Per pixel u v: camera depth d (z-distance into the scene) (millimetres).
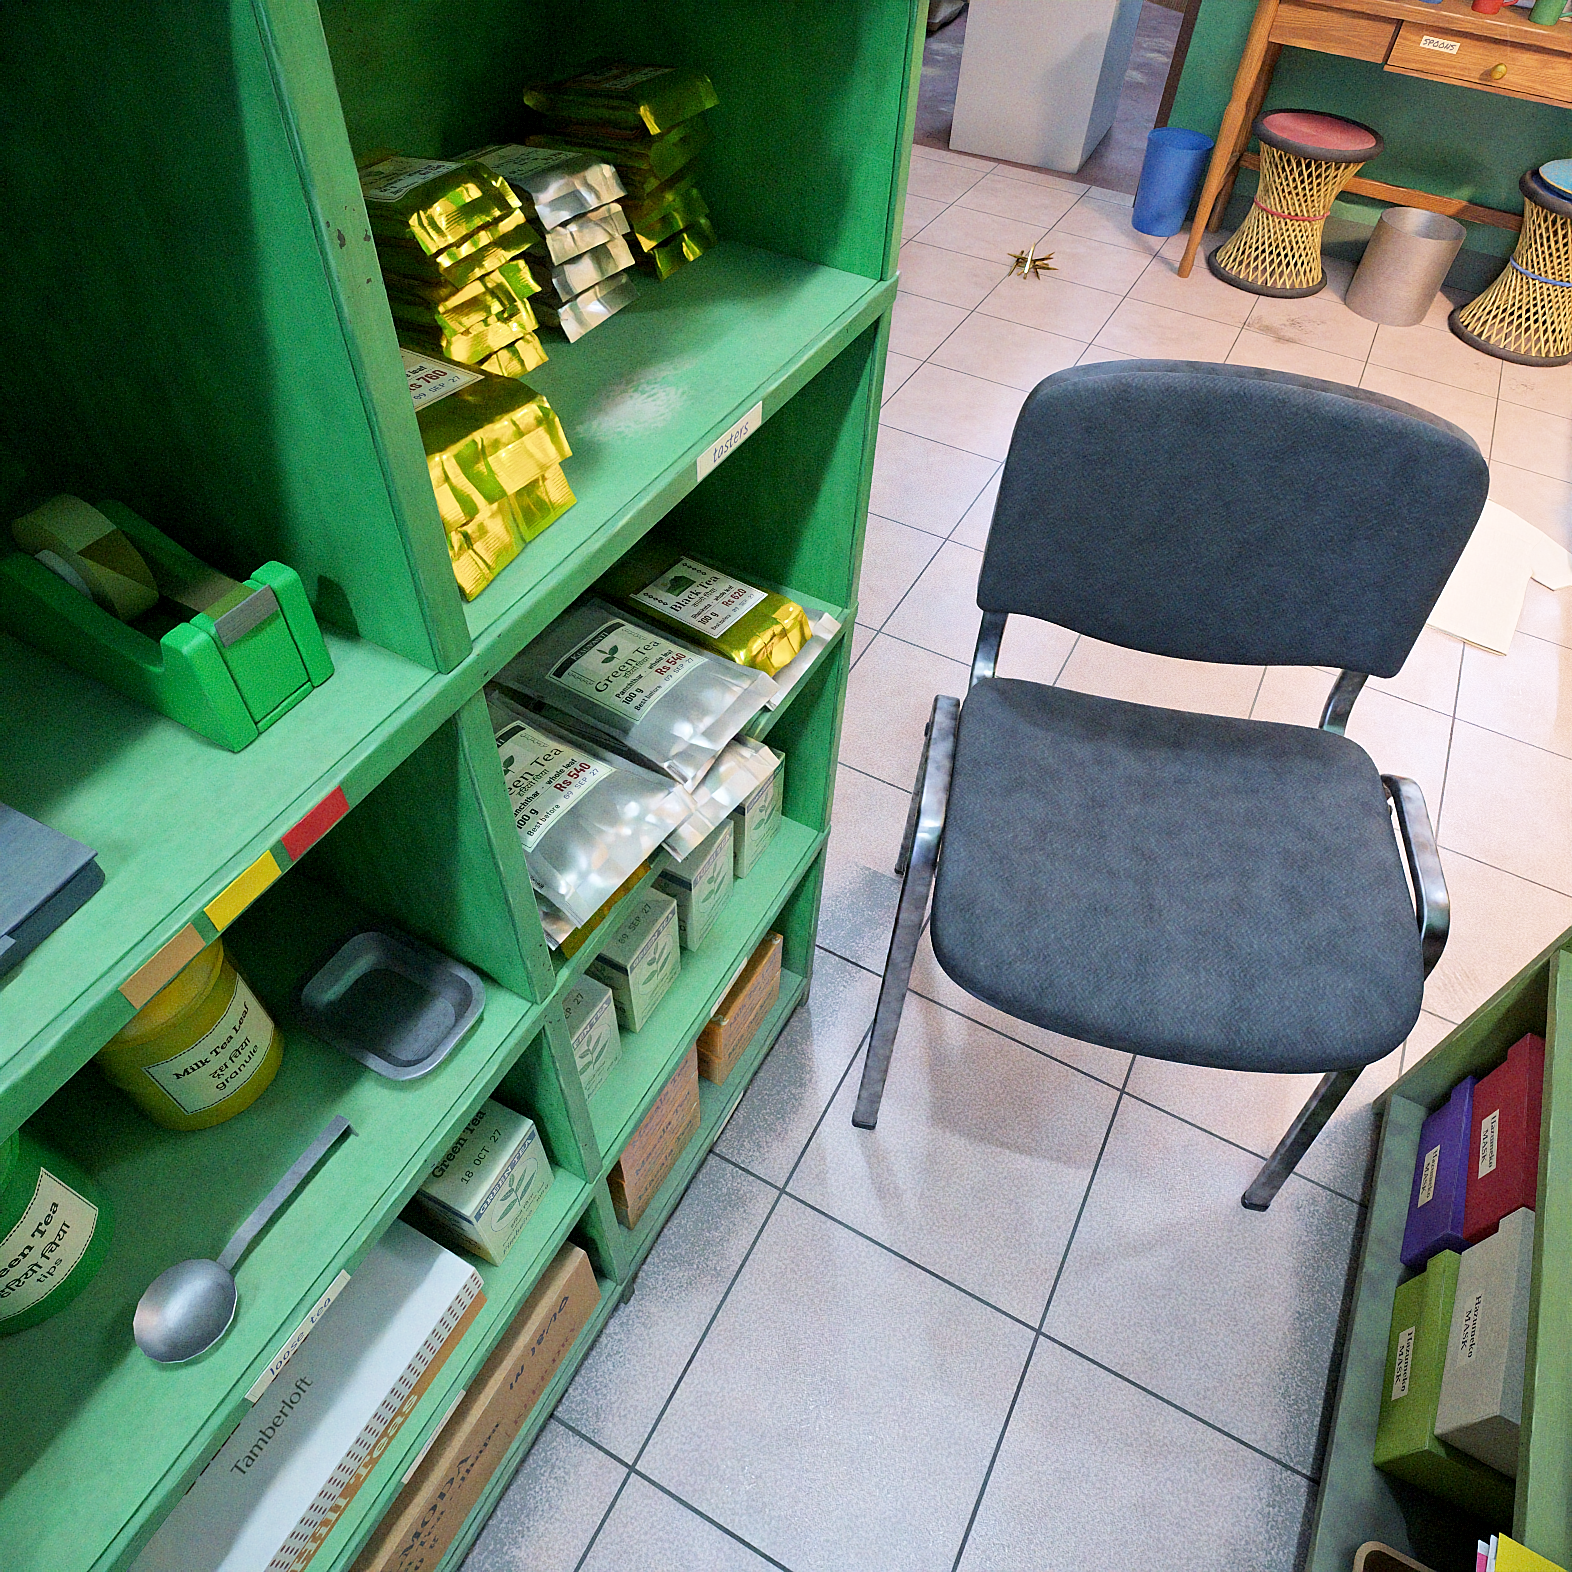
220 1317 528
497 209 529
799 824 1165
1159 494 1098
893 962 1158
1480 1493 1005
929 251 3118
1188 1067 1429
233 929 680
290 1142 591
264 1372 516
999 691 1204
